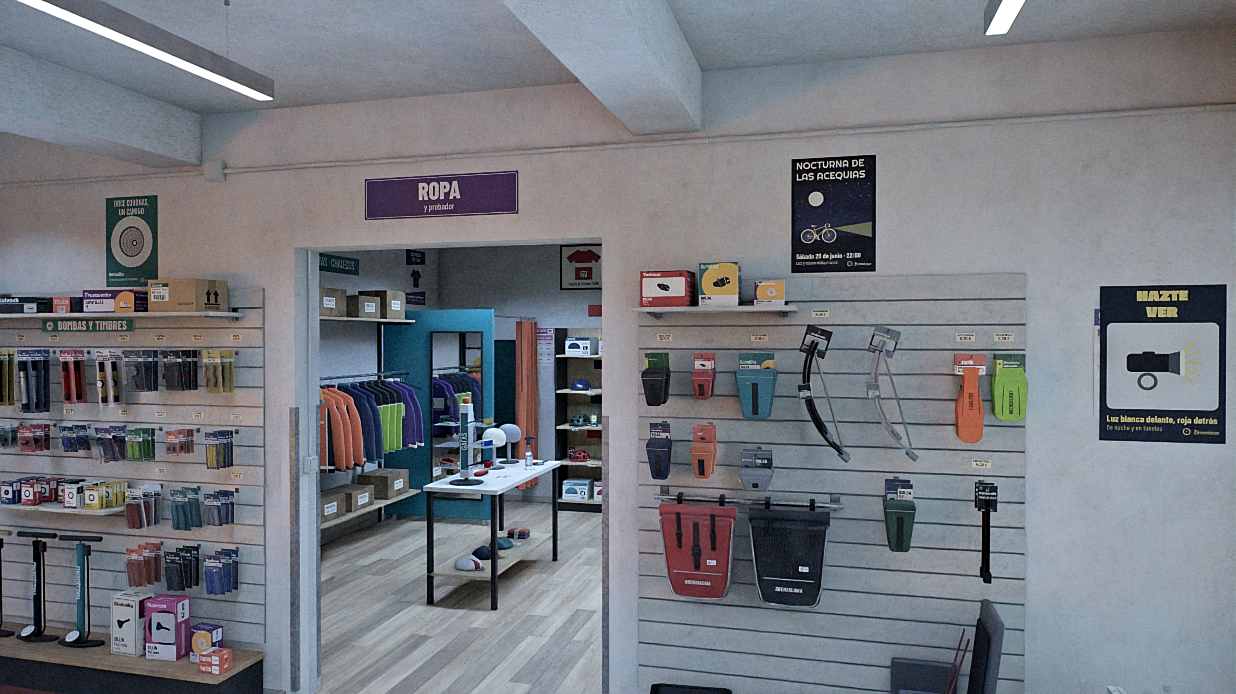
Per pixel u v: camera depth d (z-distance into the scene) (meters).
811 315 3.354
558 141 3.654
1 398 4.339
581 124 3.625
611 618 3.610
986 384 3.182
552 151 3.637
